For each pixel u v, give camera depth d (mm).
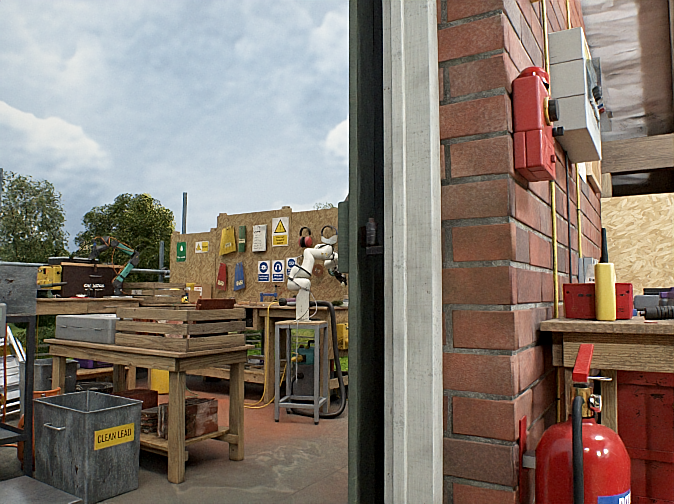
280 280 5001
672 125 2377
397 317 911
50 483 2261
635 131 2458
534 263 1019
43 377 3075
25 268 2411
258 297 5137
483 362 883
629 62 2254
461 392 900
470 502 873
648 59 2220
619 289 1045
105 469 2197
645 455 1666
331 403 4278
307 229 4840
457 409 898
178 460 2419
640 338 925
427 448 877
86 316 3022
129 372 4720
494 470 856
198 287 5387
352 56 1032
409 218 925
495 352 874
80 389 3564
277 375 3653
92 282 4699
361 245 1027
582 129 1235
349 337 990
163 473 2553
